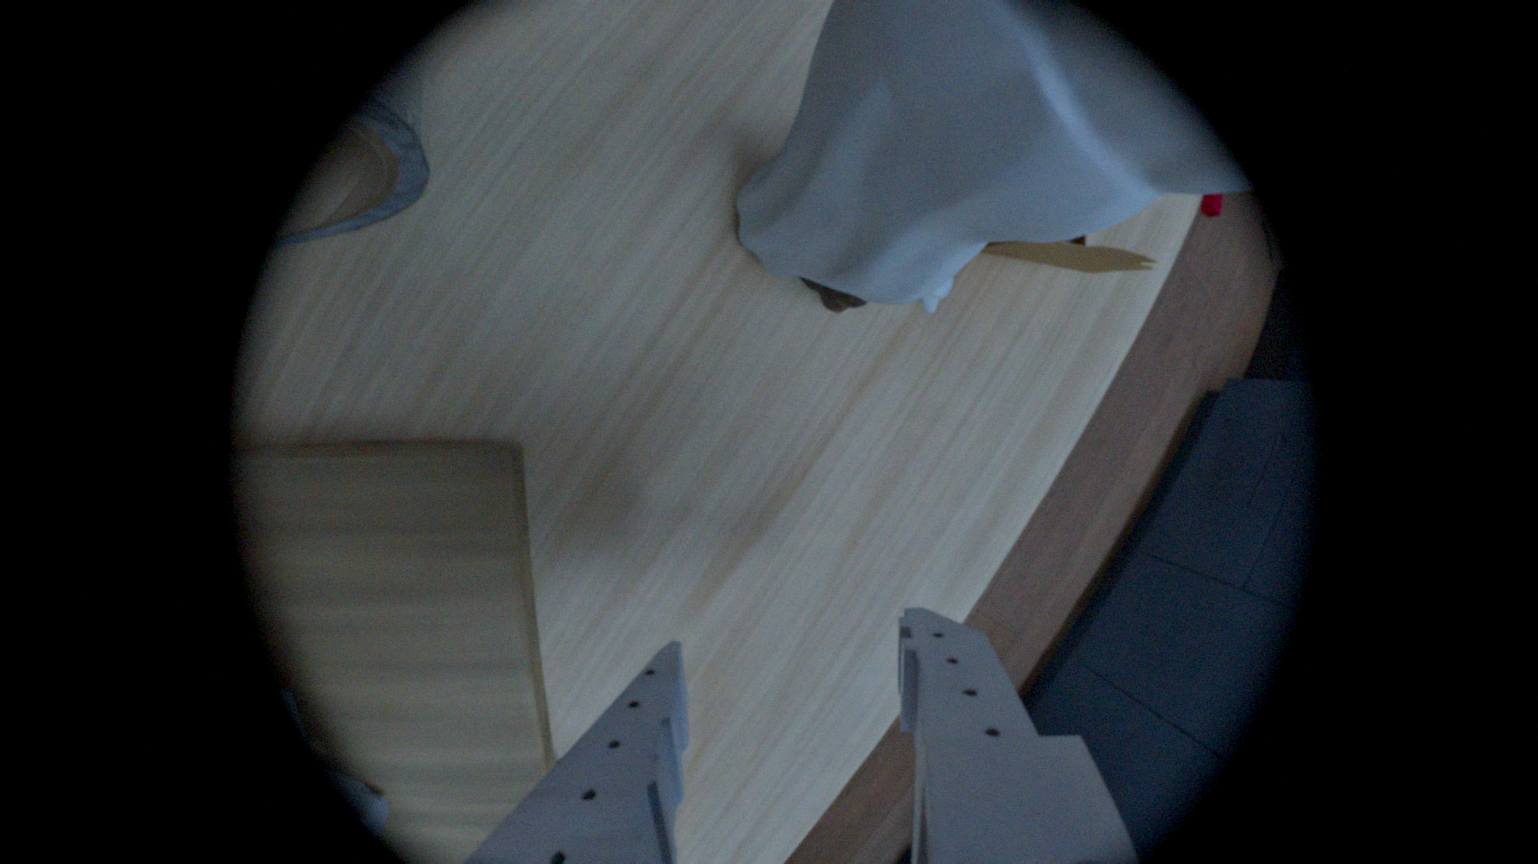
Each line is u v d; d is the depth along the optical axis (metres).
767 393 0.140
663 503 0.138
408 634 0.114
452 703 0.119
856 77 0.059
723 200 0.129
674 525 0.140
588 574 0.136
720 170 0.128
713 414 0.137
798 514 0.148
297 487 0.103
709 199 0.128
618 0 0.114
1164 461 1.357
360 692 0.113
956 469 0.158
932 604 0.164
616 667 0.142
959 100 0.050
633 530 0.137
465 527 0.114
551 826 0.051
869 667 0.162
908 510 0.156
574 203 0.121
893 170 0.067
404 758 0.118
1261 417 1.095
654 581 0.141
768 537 0.147
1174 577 1.113
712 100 0.124
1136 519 1.361
